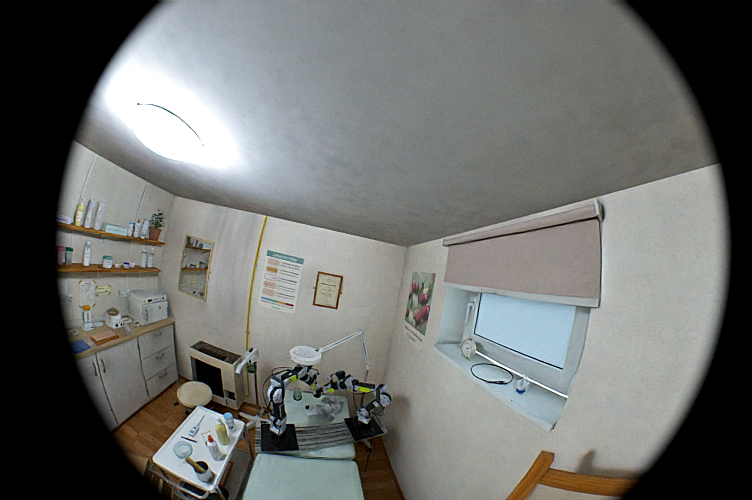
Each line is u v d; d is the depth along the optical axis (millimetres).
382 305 1788
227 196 1005
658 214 140
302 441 655
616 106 100
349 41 157
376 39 154
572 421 213
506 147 318
